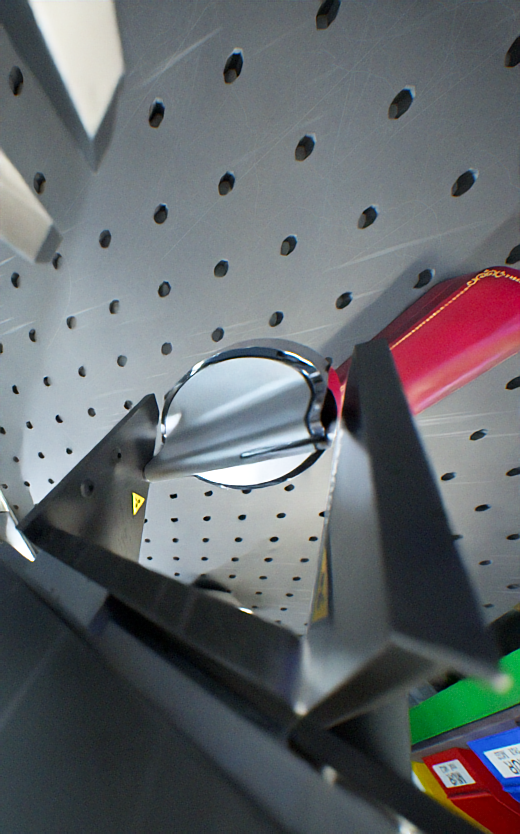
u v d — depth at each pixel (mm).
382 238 166
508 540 268
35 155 179
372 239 167
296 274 185
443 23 122
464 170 144
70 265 212
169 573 438
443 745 496
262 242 179
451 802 525
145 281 207
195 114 154
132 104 157
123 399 271
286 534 330
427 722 515
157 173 171
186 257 193
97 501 71
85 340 244
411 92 135
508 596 309
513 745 403
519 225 151
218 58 141
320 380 53
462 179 151
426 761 547
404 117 139
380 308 185
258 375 62
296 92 142
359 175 153
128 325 228
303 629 447
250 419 63
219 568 400
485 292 149
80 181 181
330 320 195
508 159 139
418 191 152
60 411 297
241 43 137
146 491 94
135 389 261
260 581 397
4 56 157
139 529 94
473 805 493
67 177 182
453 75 129
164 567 431
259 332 210
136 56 146
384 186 154
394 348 176
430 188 150
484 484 240
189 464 70
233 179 167
